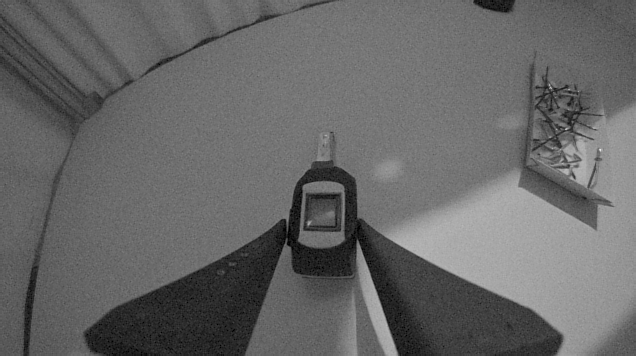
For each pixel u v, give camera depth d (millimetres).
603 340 109
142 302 54
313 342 165
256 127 283
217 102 323
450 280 69
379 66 307
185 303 57
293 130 271
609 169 154
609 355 102
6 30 209
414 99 268
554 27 329
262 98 308
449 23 352
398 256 94
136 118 354
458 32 335
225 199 241
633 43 285
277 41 383
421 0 412
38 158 301
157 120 335
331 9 425
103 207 269
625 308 114
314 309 179
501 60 288
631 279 122
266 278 99
